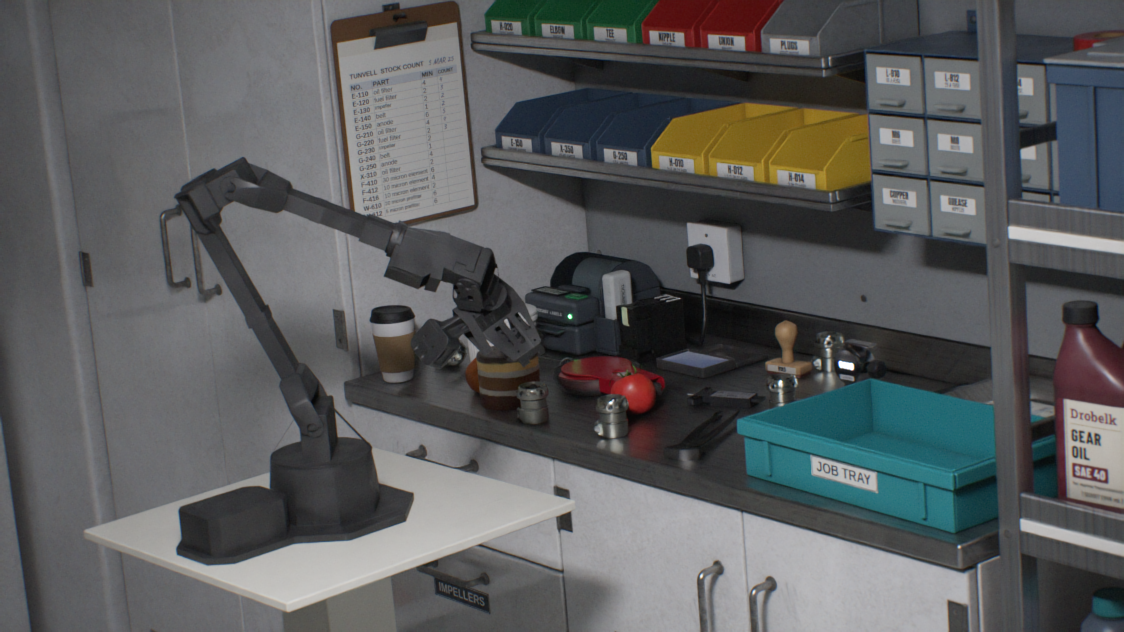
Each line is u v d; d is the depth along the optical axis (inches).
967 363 130.56
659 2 134.02
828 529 113.21
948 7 126.28
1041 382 126.31
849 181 126.16
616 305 142.53
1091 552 103.32
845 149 125.67
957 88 118.17
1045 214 101.35
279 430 151.18
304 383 115.79
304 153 142.32
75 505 173.54
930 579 109.36
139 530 118.75
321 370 145.93
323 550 113.55
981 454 118.03
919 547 108.85
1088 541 103.32
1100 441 103.54
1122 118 99.82
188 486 161.77
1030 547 105.95
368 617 118.54
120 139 158.91
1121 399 102.38
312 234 143.51
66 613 178.47
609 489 126.07
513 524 115.25
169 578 166.63
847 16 124.46
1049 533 104.93
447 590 139.72
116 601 173.36
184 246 155.43
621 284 142.54
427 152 144.09
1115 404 102.61
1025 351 104.91
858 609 113.43
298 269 145.52
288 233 145.53
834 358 135.89
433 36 143.34
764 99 138.29
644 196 148.16
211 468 158.85
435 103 144.01
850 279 136.03
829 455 113.59
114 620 173.49
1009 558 106.94
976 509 109.02
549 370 141.39
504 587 135.27
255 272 149.40
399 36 141.46
